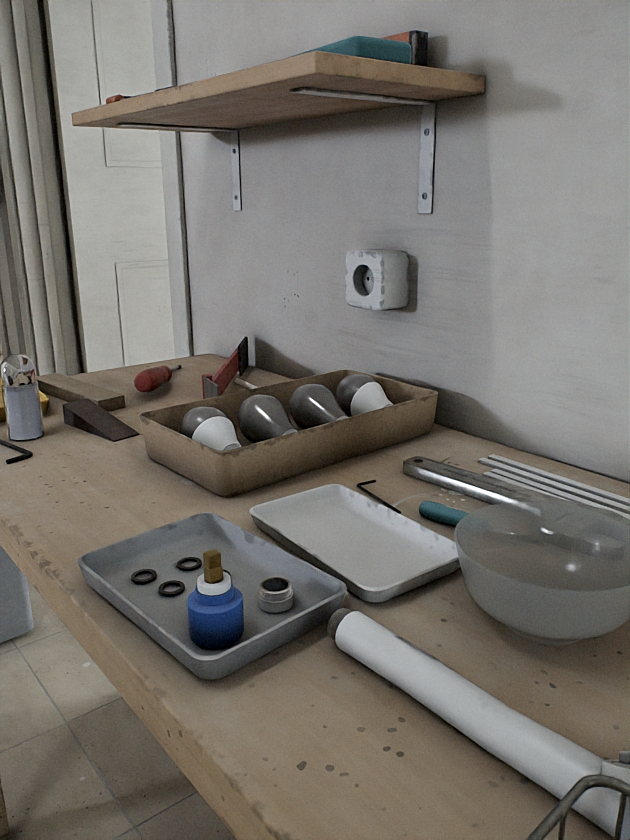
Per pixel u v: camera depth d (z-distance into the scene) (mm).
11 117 1946
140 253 2210
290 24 964
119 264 2176
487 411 826
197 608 434
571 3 656
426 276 859
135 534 598
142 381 980
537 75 696
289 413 894
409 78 675
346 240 959
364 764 354
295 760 357
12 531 607
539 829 253
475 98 757
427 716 386
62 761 1386
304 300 1057
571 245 703
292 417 838
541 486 677
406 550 560
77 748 1418
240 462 658
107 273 2162
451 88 712
